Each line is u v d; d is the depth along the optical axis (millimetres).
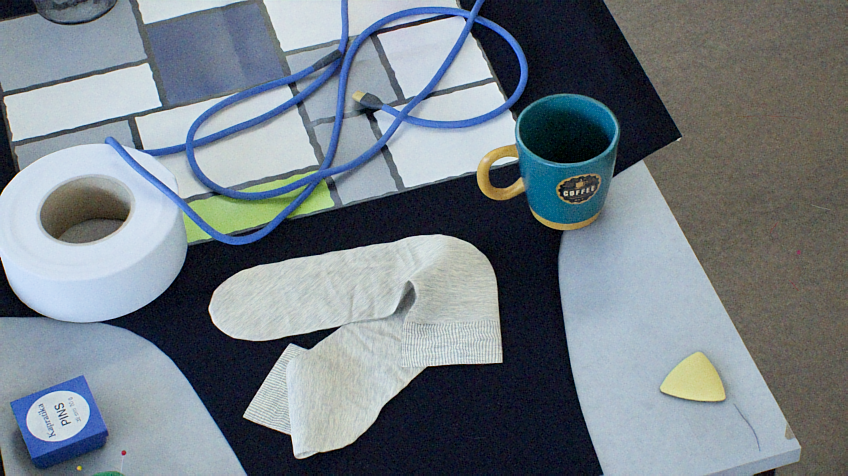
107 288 1538
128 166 1610
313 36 1798
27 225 1570
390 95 1735
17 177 1608
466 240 1607
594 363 1509
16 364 1539
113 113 1738
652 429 1461
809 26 2922
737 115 2794
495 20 1802
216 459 1463
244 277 1588
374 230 1621
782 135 2761
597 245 1596
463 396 1492
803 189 2683
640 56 2895
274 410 1489
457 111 1716
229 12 1828
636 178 1648
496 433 1465
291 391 1487
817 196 2673
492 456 1450
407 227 1621
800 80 2839
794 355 2478
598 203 1589
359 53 1777
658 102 1712
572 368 1506
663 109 1705
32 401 1484
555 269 1579
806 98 2812
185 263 1606
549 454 1448
